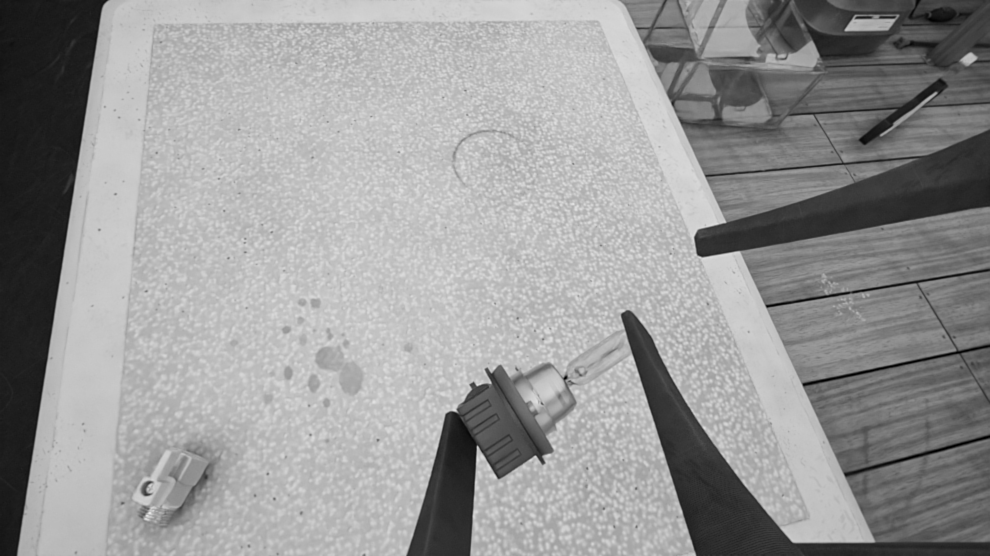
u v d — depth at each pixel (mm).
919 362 1212
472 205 497
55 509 339
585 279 480
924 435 1127
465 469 157
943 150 130
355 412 395
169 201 449
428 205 490
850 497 431
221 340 403
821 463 437
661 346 462
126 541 336
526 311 456
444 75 569
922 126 1611
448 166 514
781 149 1463
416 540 131
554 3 658
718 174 1385
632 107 593
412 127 529
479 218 492
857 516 424
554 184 525
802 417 453
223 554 341
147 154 467
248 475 364
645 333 144
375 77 552
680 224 527
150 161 464
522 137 546
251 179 472
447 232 480
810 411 461
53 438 357
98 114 479
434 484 144
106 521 340
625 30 656
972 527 1050
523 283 468
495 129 545
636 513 394
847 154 1497
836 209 136
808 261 1295
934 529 1036
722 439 432
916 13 1905
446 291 452
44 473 348
